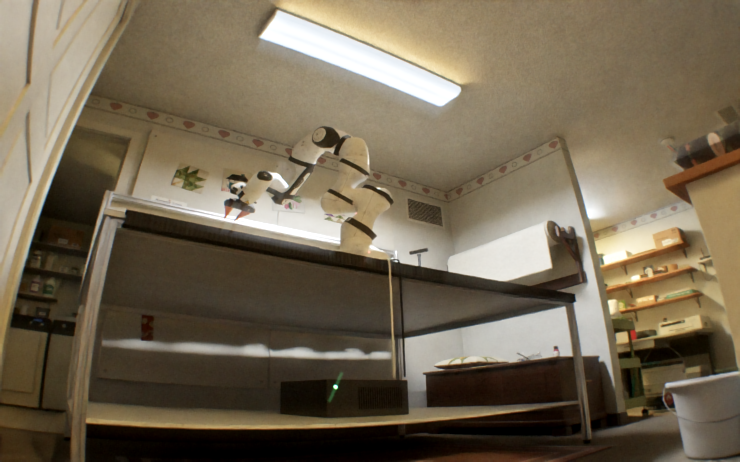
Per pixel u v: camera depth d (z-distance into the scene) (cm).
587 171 375.3
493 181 365.9
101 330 209.8
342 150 172.0
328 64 248.6
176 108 280.0
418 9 209.0
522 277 317.8
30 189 113.0
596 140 327.1
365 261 136.2
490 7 206.5
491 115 299.2
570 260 288.5
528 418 227.3
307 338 273.1
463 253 339.2
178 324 232.5
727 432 94.6
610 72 250.9
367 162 171.7
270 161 311.6
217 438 218.2
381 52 237.7
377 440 248.9
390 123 308.1
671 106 280.1
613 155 348.3
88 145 313.5
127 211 100.5
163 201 255.5
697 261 391.3
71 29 87.1
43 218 437.5
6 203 88.5
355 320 235.6
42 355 326.0
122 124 260.5
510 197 346.7
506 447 183.7
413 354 316.1
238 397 236.2
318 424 112.9
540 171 327.9
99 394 195.6
